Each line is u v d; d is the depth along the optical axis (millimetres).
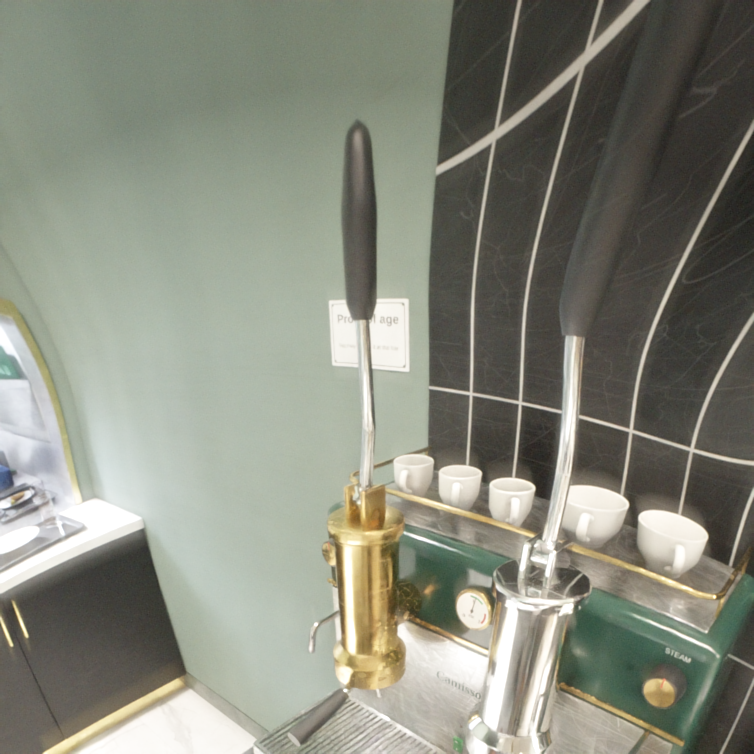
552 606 513
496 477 956
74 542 1989
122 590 2222
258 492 1493
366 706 1051
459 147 721
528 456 890
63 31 1191
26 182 1523
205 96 990
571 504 659
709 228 600
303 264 962
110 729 2540
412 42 745
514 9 673
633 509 809
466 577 724
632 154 334
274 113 901
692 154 602
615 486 810
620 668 629
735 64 588
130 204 1246
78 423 2138
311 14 827
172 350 1413
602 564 666
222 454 1519
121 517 2142
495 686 612
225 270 1112
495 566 690
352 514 675
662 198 615
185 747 2430
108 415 1901
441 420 970
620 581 633
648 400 688
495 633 581
